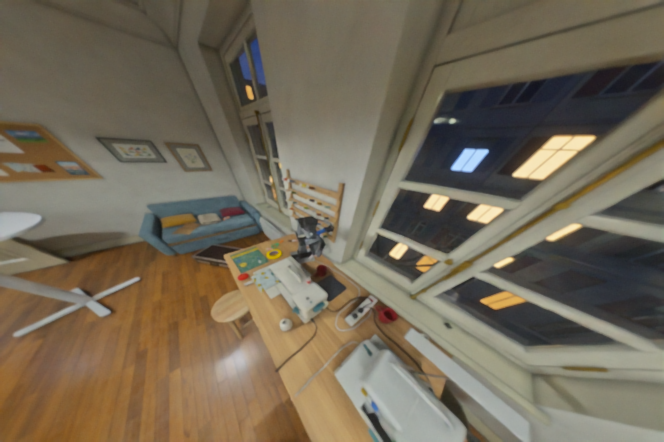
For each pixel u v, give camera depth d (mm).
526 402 537
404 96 448
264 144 1316
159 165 1844
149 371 987
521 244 444
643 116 255
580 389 478
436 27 365
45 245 1689
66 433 765
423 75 420
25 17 1019
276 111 787
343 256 1058
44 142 1319
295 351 653
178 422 816
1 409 817
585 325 430
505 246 467
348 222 806
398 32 330
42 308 1293
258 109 1131
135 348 1090
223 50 1090
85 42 1177
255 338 1196
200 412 851
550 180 354
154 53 1377
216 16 830
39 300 1352
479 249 521
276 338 692
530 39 292
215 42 1046
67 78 1218
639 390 398
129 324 1227
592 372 470
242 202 2650
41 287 1097
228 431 801
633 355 393
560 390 511
